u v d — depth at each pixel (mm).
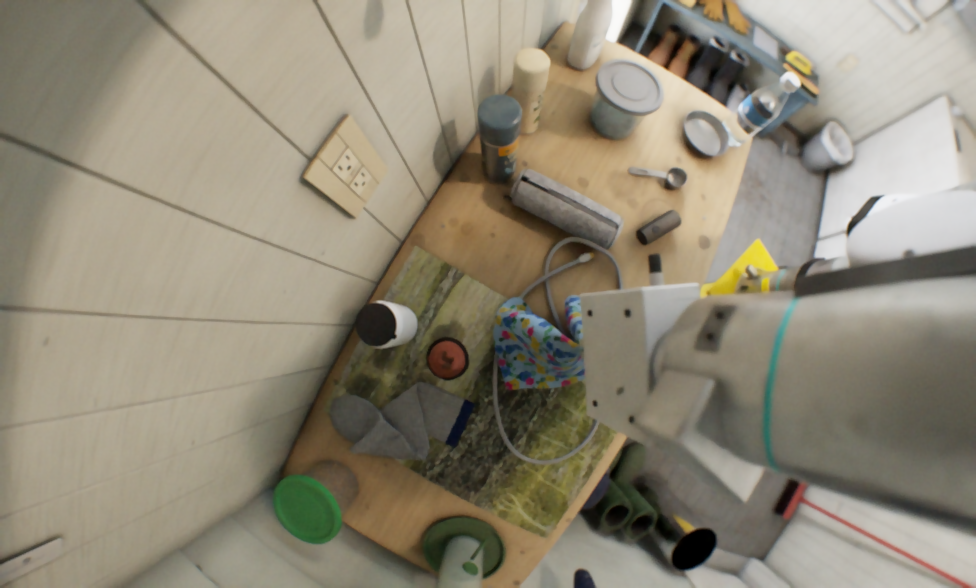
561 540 861
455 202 549
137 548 176
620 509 1046
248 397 322
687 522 913
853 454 70
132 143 103
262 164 203
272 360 343
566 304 483
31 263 70
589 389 285
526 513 490
